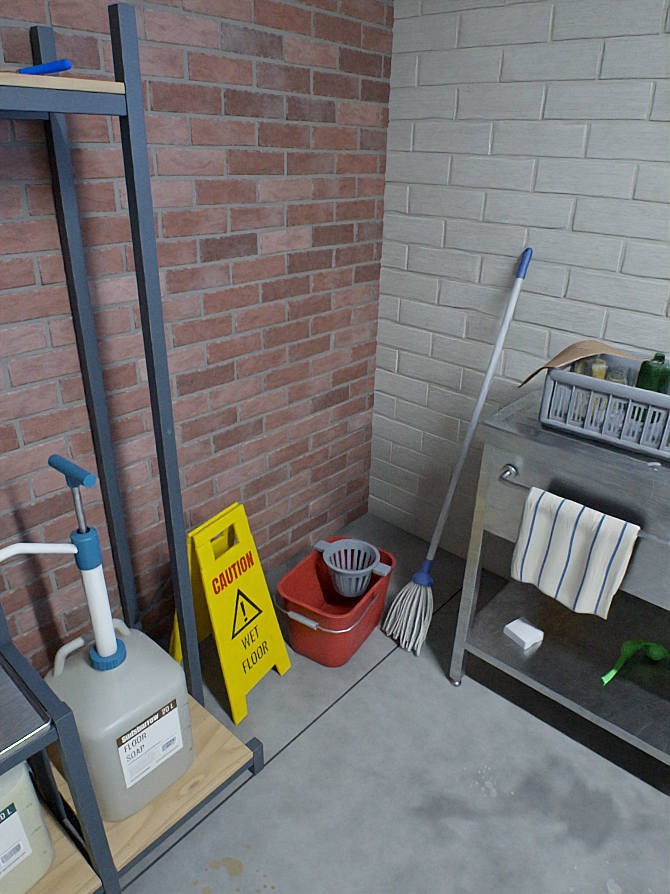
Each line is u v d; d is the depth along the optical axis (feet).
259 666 5.888
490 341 6.817
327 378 7.393
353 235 6.945
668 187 5.173
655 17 4.831
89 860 4.495
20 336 4.491
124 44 3.305
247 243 5.834
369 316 7.628
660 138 5.094
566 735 5.637
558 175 5.757
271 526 7.462
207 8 4.770
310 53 5.676
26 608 5.246
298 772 5.234
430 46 6.177
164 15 4.530
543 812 4.949
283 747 5.455
